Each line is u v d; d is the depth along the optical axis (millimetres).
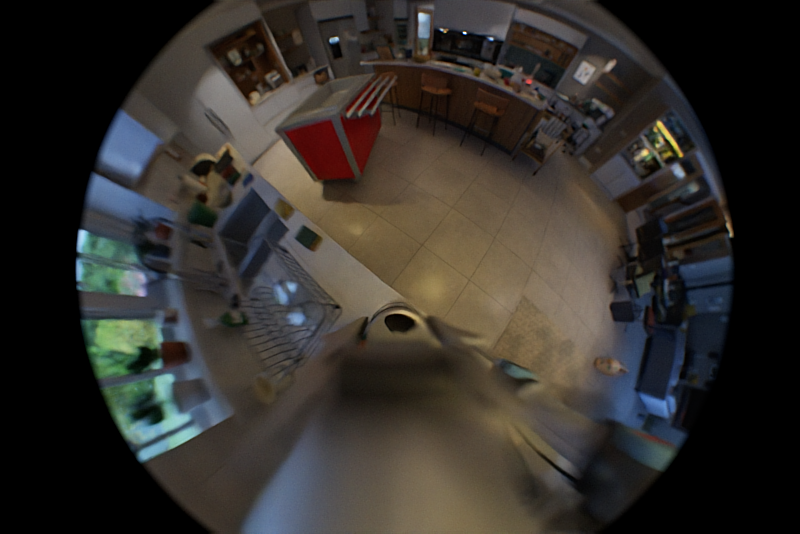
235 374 267
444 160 1677
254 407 236
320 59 1295
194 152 807
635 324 1052
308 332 417
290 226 501
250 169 622
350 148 1065
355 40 1166
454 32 1058
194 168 560
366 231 1473
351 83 1001
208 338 261
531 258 1378
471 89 1187
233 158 687
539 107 790
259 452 139
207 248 500
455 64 1057
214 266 480
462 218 1485
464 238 1436
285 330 421
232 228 601
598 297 1235
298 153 1053
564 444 65
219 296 418
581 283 1292
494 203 1526
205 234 336
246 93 1003
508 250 1402
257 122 1409
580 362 1071
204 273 400
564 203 1548
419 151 1721
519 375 197
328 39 912
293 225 501
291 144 936
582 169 1778
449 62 1087
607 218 1515
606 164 1287
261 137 1675
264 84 1118
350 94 797
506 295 1306
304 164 1205
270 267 443
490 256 1392
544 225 1464
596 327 1150
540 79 1218
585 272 1320
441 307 1302
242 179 607
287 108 1664
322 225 1507
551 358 1128
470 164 1663
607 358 888
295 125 755
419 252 1414
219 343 289
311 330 418
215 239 517
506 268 1362
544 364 1121
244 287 496
